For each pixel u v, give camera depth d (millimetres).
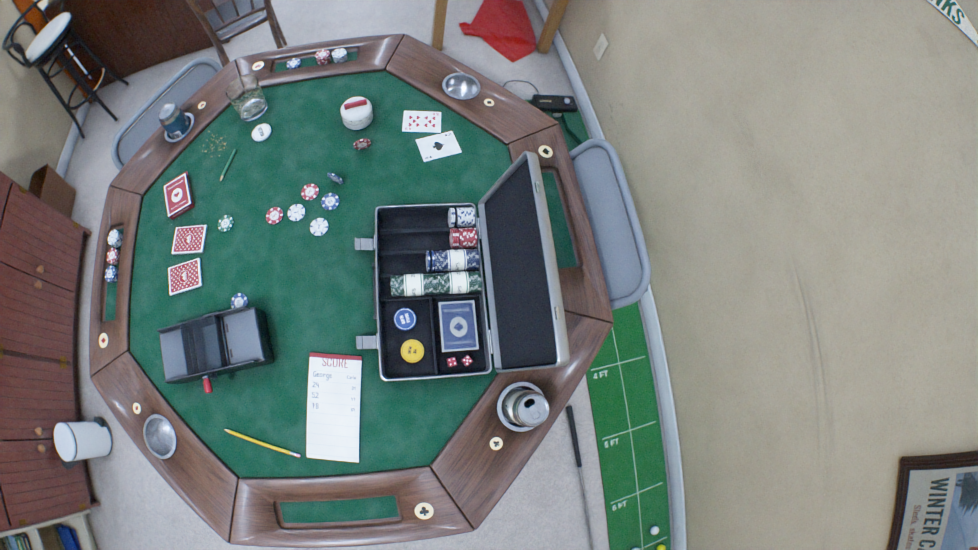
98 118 1482
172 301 633
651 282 1531
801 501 688
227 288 662
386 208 721
